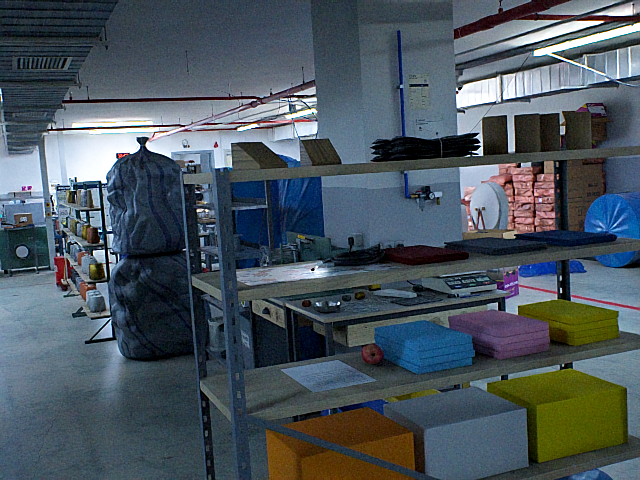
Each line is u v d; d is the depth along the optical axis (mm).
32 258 13424
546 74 9132
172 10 5159
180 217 6336
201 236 9973
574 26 6866
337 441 2275
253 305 4793
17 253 13012
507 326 2454
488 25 5097
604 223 9779
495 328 2436
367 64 4316
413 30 4413
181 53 6975
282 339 5031
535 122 2504
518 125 2519
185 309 6395
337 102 4646
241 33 6162
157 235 6223
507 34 7068
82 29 3706
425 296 4043
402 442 2301
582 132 2586
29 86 5453
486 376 2315
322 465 2191
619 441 2624
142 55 6953
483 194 10853
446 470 2363
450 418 2415
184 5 5031
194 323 2370
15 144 13327
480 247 2453
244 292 1996
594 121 10962
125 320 6277
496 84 10072
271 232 5317
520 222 11956
